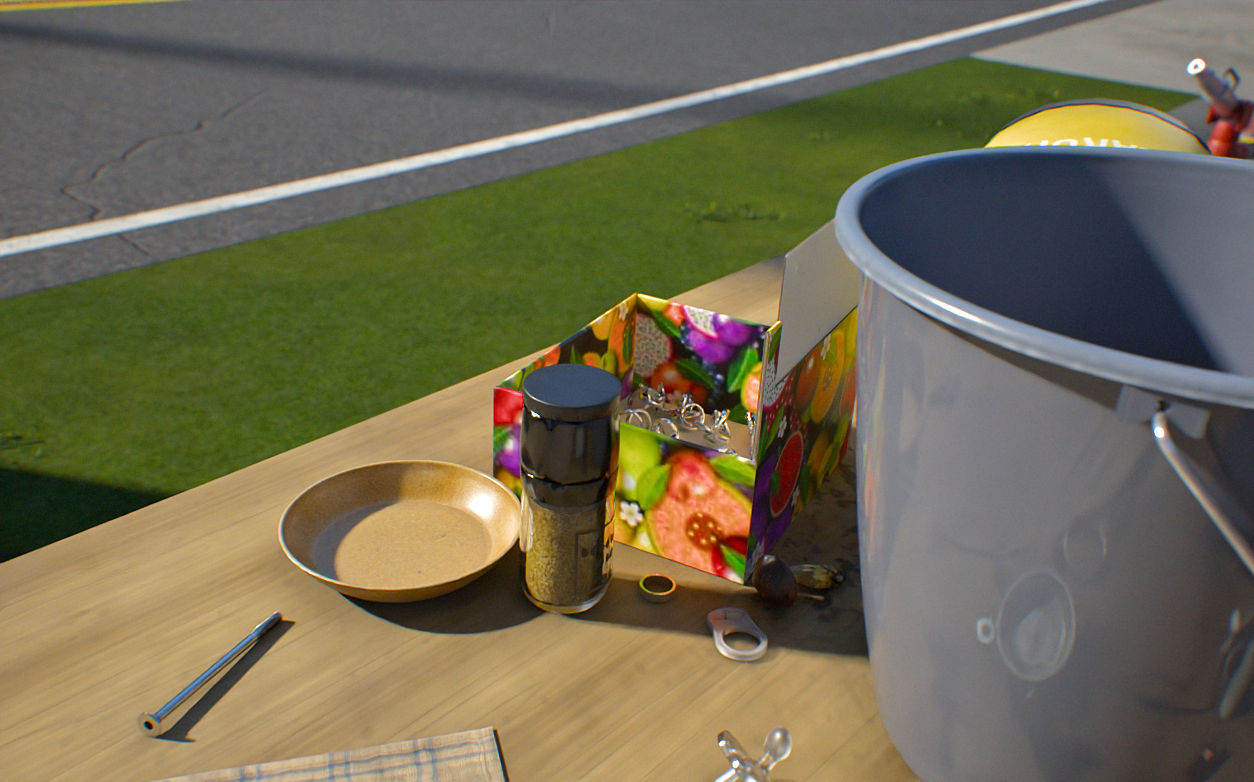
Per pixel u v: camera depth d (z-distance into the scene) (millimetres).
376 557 766
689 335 949
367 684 668
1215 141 4702
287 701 655
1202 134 5694
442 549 777
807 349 771
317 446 894
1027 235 681
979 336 454
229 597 731
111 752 619
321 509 796
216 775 605
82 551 767
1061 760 532
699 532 767
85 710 645
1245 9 8869
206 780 602
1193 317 684
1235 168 658
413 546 779
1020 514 485
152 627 705
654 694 672
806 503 856
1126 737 511
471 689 668
